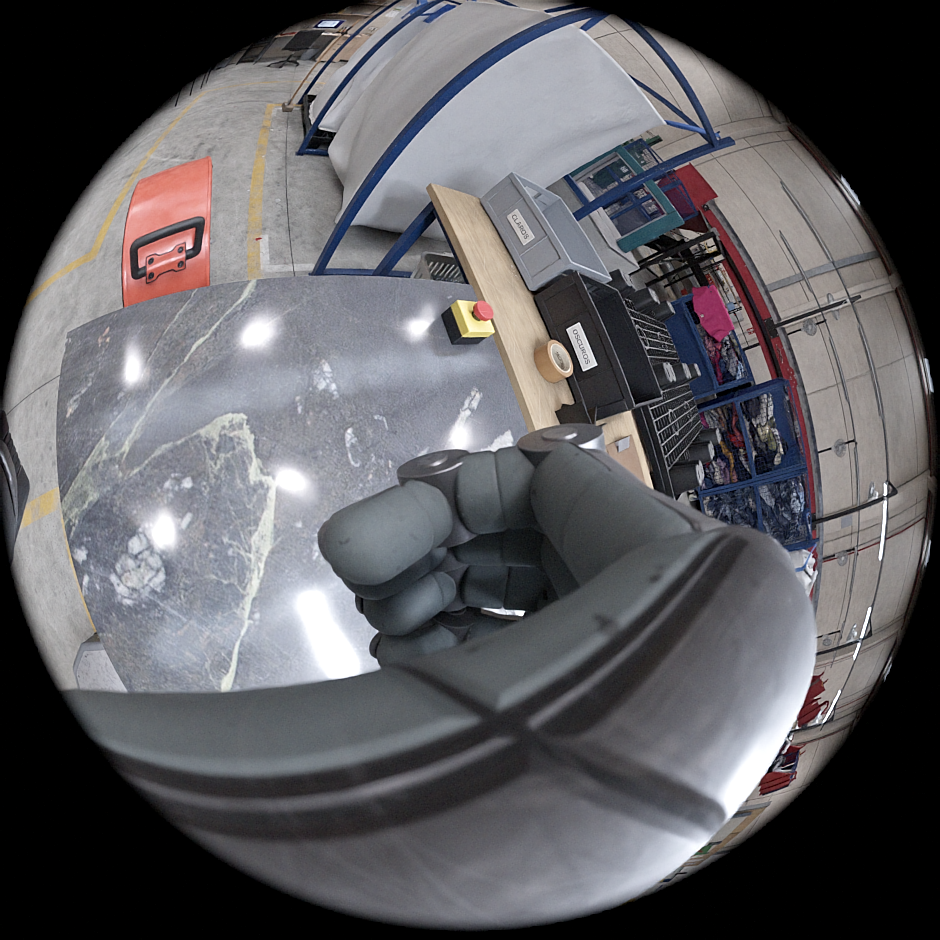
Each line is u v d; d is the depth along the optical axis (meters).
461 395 0.606
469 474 0.060
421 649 0.084
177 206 0.339
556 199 0.982
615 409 0.833
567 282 0.829
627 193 3.084
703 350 3.195
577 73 0.477
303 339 0.440
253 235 1.124
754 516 3.144
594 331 0.821
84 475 0.197
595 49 0.305
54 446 0.436
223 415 0.351
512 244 0.897
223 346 0.360
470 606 0.100
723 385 3.120
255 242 1.131
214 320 0.352
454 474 0.061
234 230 1.056
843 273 3.142
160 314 0.293
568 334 0.877
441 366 0.592
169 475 0.291
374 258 1.550
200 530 0.306
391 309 0.550
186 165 0.317
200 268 0.481
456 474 0.062
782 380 2.724
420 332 0.579
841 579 4.937
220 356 0.356
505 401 0.675
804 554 2.969
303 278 0.453
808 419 3.044
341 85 0.833
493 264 0.853
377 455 0.481
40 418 0.358
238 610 0.312
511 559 0.077
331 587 0.396
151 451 0.278
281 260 1.214
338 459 0.443
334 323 0.477
